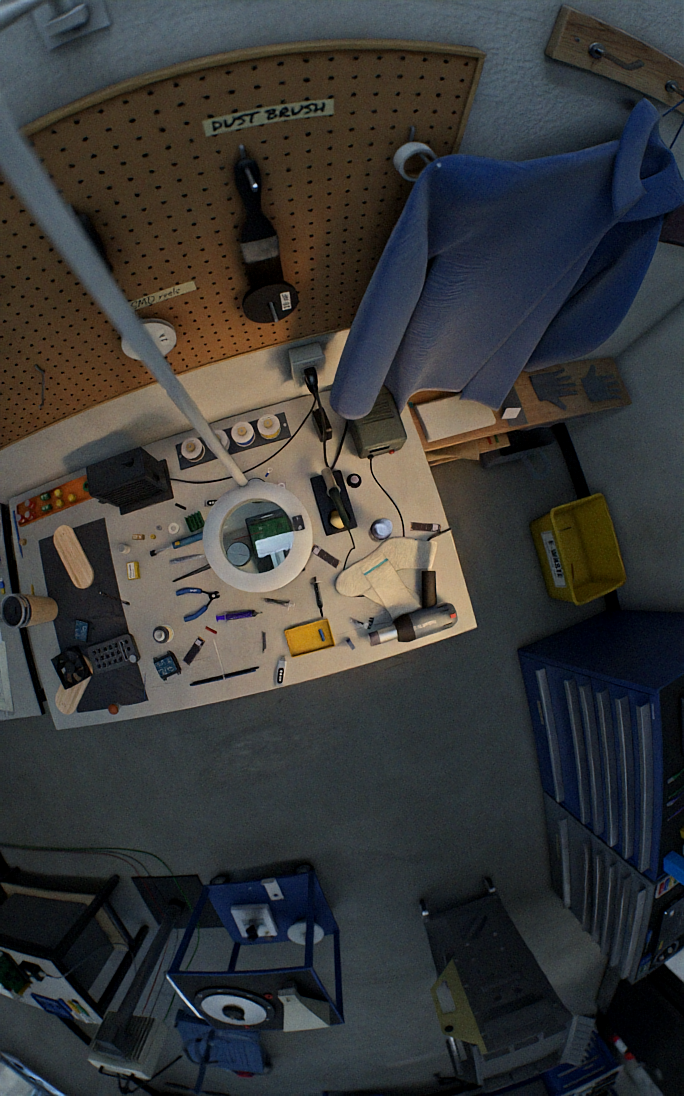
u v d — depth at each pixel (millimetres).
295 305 613
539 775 1651
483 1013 757
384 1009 1438
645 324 991
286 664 994
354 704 1709
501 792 1645
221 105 260
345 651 997
